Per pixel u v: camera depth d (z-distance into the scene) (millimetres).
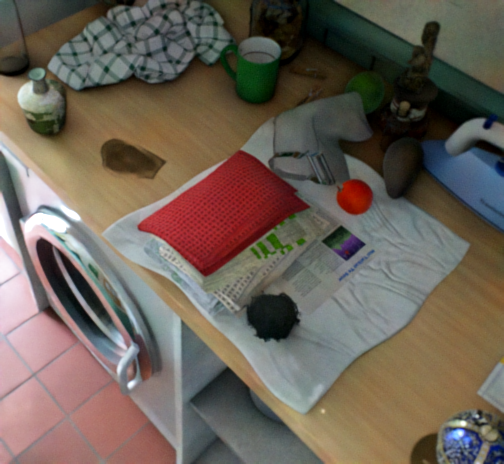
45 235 1360
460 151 1057
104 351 1559
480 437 687
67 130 1169
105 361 1554
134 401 1755
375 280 980
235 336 911
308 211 1045
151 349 1331
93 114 1198
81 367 1838
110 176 1100
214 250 961
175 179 1100
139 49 1270
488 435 686
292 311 883
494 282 985
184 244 961
